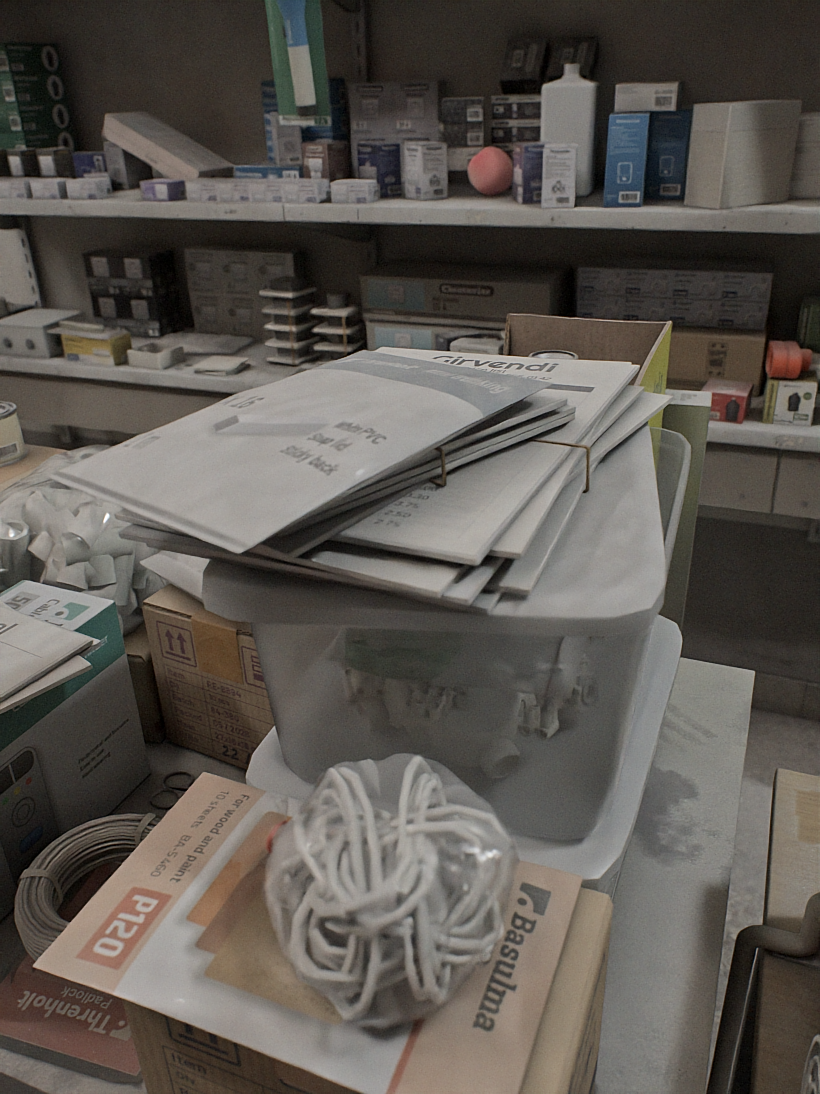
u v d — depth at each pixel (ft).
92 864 2.191
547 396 1.777
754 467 5.078
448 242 6.393
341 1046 1.314
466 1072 1.281
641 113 4.649
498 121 5.567
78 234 7.550
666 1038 1.912
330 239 6.720
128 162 6.417
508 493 1.564
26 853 2.266
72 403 6.800
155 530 1.637
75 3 6.672
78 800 2.411
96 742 2.440
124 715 2.529
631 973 2.053
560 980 1.433
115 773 2.534
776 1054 2.009
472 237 6.313
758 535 6.466
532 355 3.026
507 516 1.488
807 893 2.397
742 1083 3.299
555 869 1.610
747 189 4.622
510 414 1.705
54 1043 1.939
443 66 5.899
